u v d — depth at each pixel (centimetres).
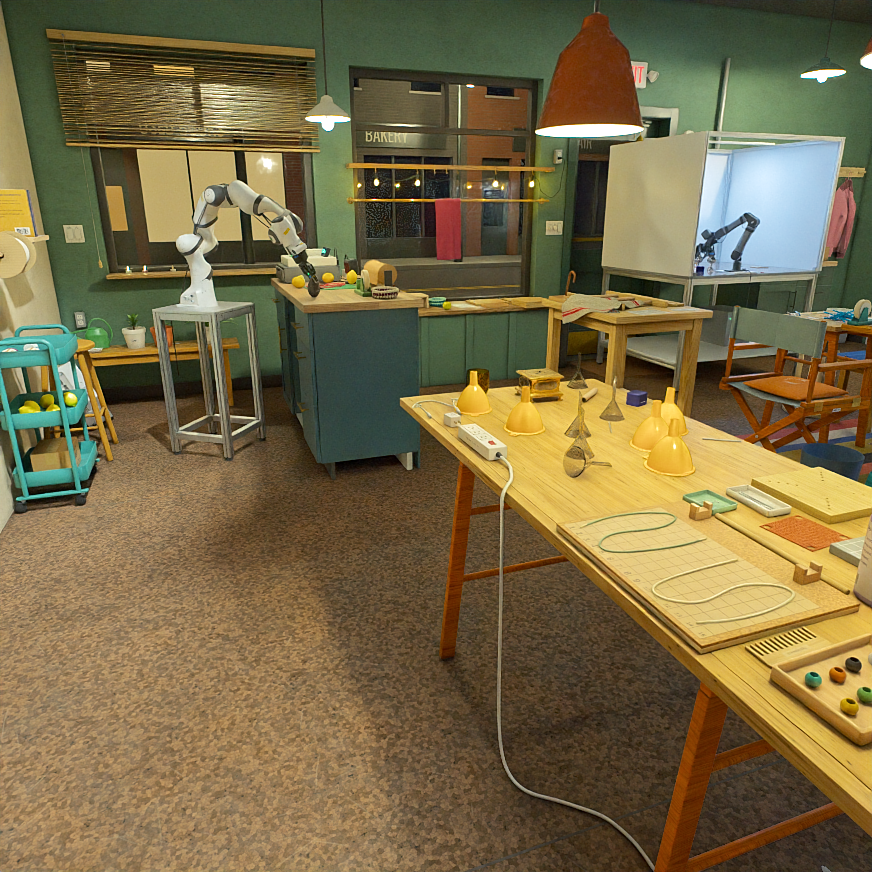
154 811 152.7
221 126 455.3
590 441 176.9
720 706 98.6
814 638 94.2
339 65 470.2
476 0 488.3
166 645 211.3
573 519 132.1
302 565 258.9
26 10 402.0
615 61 152.1
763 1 545.2
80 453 344.5
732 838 145.6
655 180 492.6
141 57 436.3
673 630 96.8
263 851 143.0
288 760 166.7
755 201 563.4
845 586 108.2
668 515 130.1
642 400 208.3
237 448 387.7
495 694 189.3
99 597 237.8
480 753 168.7
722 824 148.9
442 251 528.8
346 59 470.6
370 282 366.0
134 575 252.1
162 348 357.0
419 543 275.7
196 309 349.9
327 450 335.2
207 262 360.0
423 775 162.2
